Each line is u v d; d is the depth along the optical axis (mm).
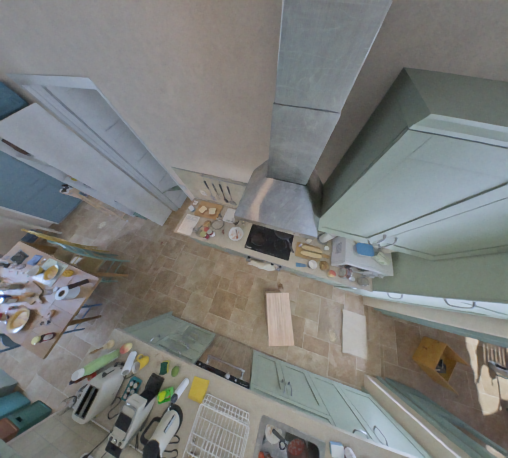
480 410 1457
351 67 312
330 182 803
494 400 1486
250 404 953
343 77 330
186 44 502
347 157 650
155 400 965
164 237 2527
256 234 1544
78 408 813
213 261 2315
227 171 1126
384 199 549
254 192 771
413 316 1374
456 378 1593
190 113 756
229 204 1679
